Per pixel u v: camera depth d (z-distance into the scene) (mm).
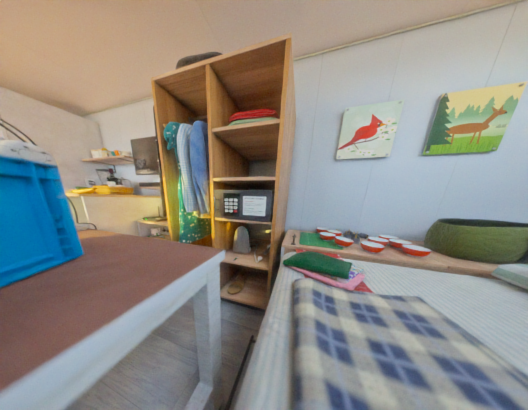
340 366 191
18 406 85
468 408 156
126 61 903
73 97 1256
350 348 217
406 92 743
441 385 176
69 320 127
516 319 298
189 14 661
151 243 340
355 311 290
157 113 676
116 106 1352
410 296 337
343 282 384
